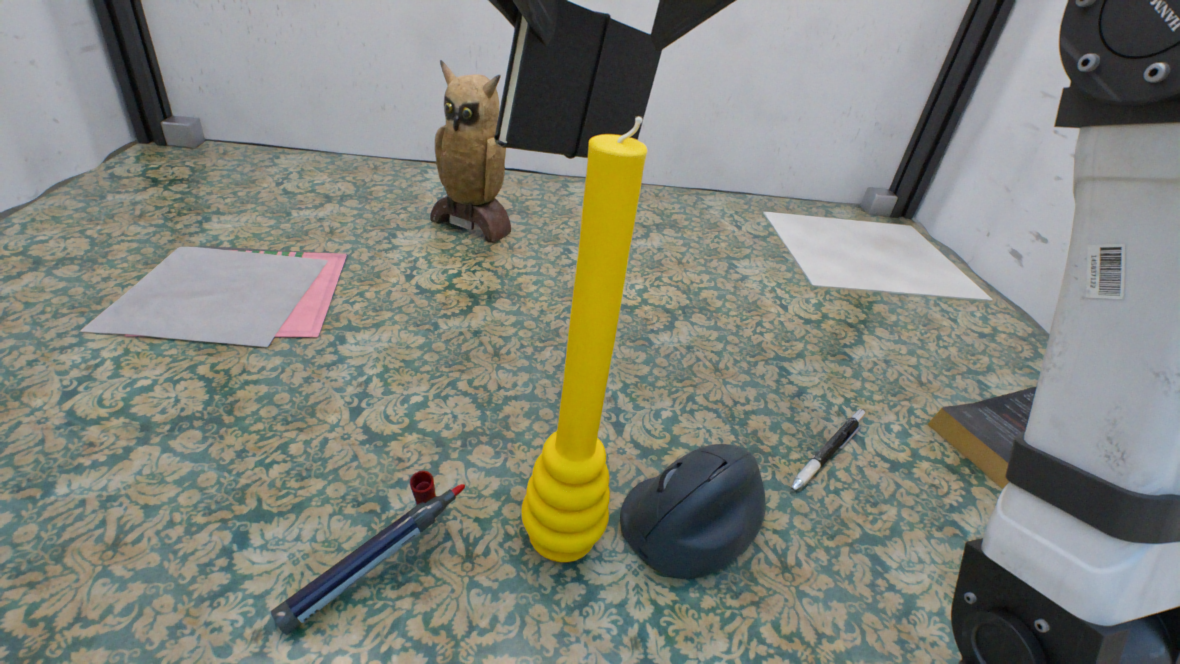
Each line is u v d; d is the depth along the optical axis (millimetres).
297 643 345
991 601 279
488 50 882
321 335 577
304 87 903
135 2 811
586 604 385
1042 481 257
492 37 872
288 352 551
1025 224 795
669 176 1006
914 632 397
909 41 900
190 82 890
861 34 891
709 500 383
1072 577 244
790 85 932
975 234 889
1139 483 227
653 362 605
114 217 711
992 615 270
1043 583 255
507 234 795
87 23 797
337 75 893
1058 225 749
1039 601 257
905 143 993
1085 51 216
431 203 847
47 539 378
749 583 412
